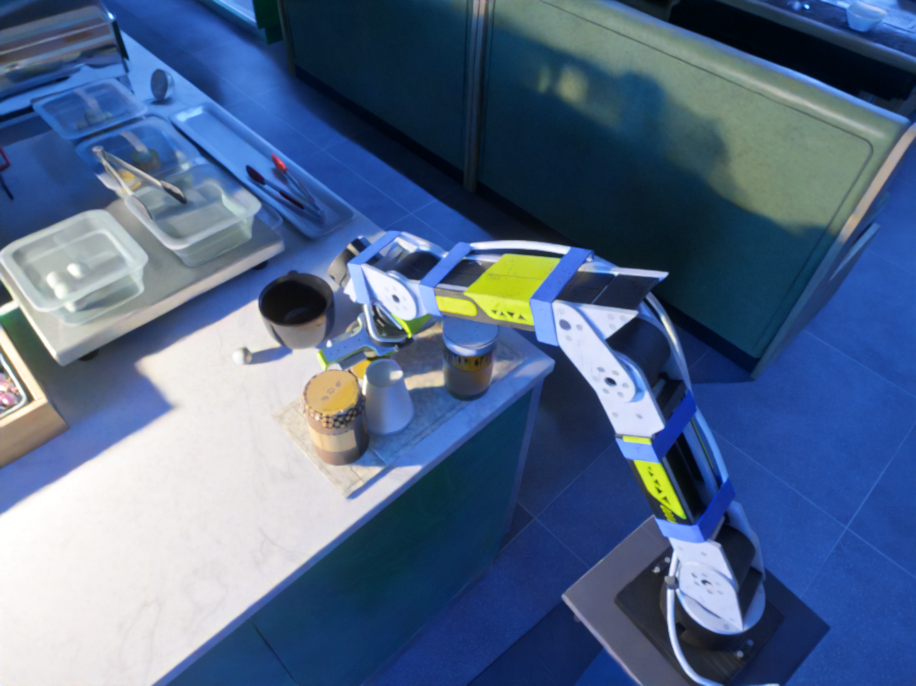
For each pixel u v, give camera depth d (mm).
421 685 1404
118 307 932
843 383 2010
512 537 1638
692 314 2058
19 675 664
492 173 2435
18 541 759
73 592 723
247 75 3180
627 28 1707
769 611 729
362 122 2925
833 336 2143
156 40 3403
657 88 1731
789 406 1943
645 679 691
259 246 1030
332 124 2905
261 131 2847
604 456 1806
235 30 3511
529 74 2041
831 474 1791
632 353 516
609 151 1965
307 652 966
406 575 1095
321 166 2685
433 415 895
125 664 676
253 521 787
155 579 736
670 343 542
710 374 2016
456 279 613
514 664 1427
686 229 1906
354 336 795
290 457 848
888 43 1946
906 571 1611
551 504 1703
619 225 2093
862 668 1456
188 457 842
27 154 1177
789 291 1753
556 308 516
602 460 1797
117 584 731
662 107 1749
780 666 704
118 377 924
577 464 1786
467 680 1414
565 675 1416
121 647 687
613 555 782
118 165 1043
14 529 769
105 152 1044
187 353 958
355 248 702
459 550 1244
